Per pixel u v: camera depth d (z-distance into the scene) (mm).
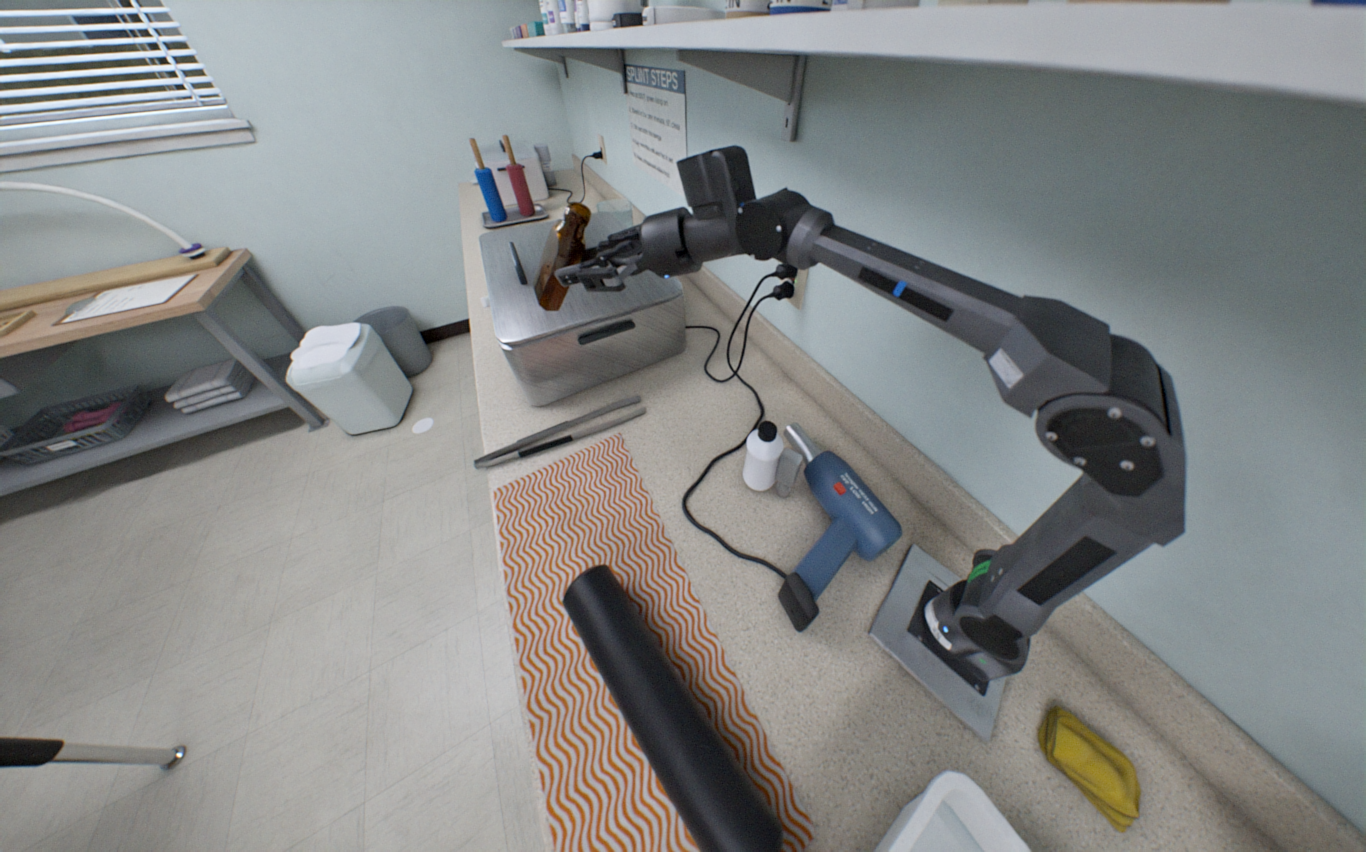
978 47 160
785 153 613
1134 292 301
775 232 305
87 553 1122
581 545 503
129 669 907
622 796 323
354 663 987
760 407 711
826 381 681
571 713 368
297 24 1233
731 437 660
